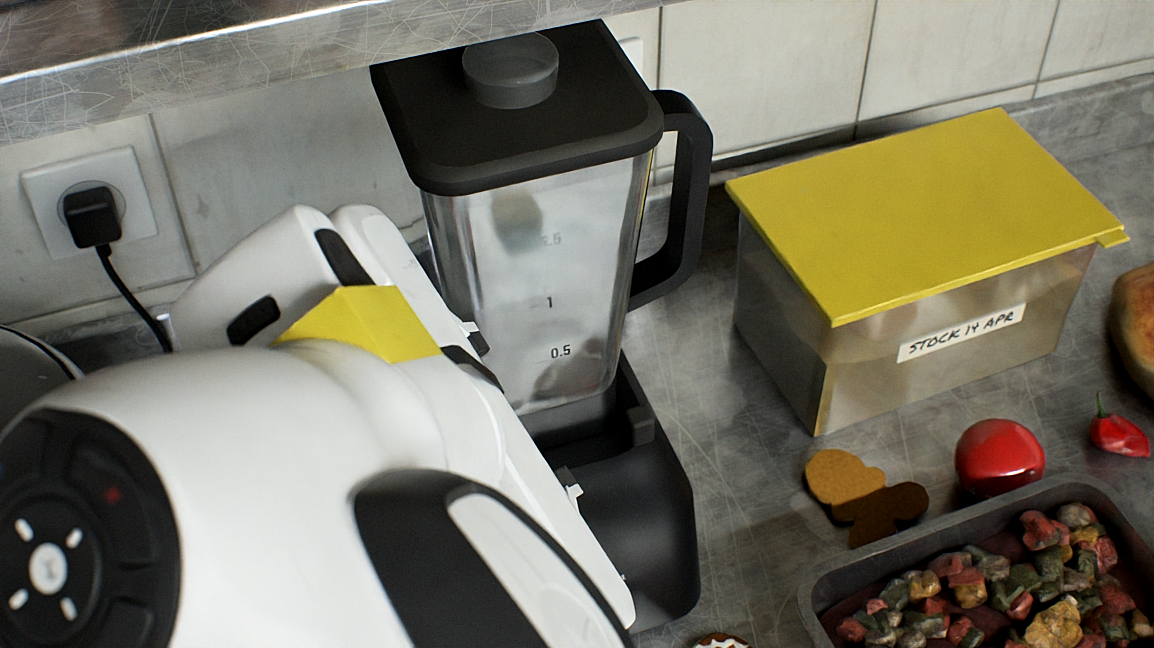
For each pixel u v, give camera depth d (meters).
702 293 1.150
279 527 0.280
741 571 0.943
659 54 1.032
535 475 0.501
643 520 0.821
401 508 0.304
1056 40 1.176
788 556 0.952
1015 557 0.896
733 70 1.070
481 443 0.409
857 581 0.887
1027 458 0.947
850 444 1.026
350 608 0.284
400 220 1.059
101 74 0.548
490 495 0.338
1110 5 1.168
